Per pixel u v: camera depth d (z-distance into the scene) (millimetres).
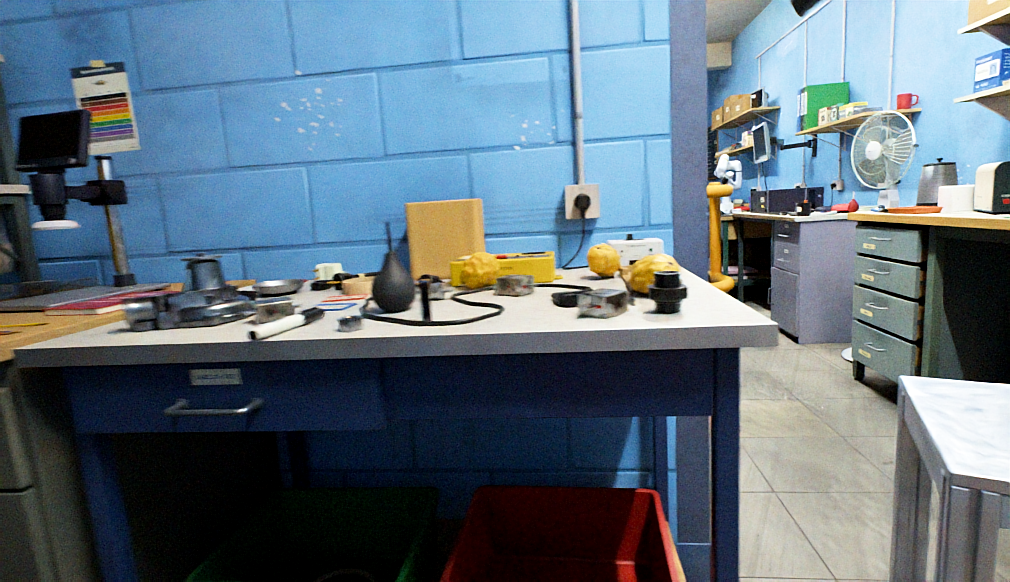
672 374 638
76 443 750
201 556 1062
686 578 1292
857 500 1639
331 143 1218
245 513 1206
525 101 1154
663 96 1119
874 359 2422
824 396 2464
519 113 1159
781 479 1784
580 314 685
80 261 1343
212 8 1201
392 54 1170
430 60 1163
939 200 2167
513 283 858
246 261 1290
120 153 1283
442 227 1110
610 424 1247
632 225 1168
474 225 1101
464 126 1178
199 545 1058
